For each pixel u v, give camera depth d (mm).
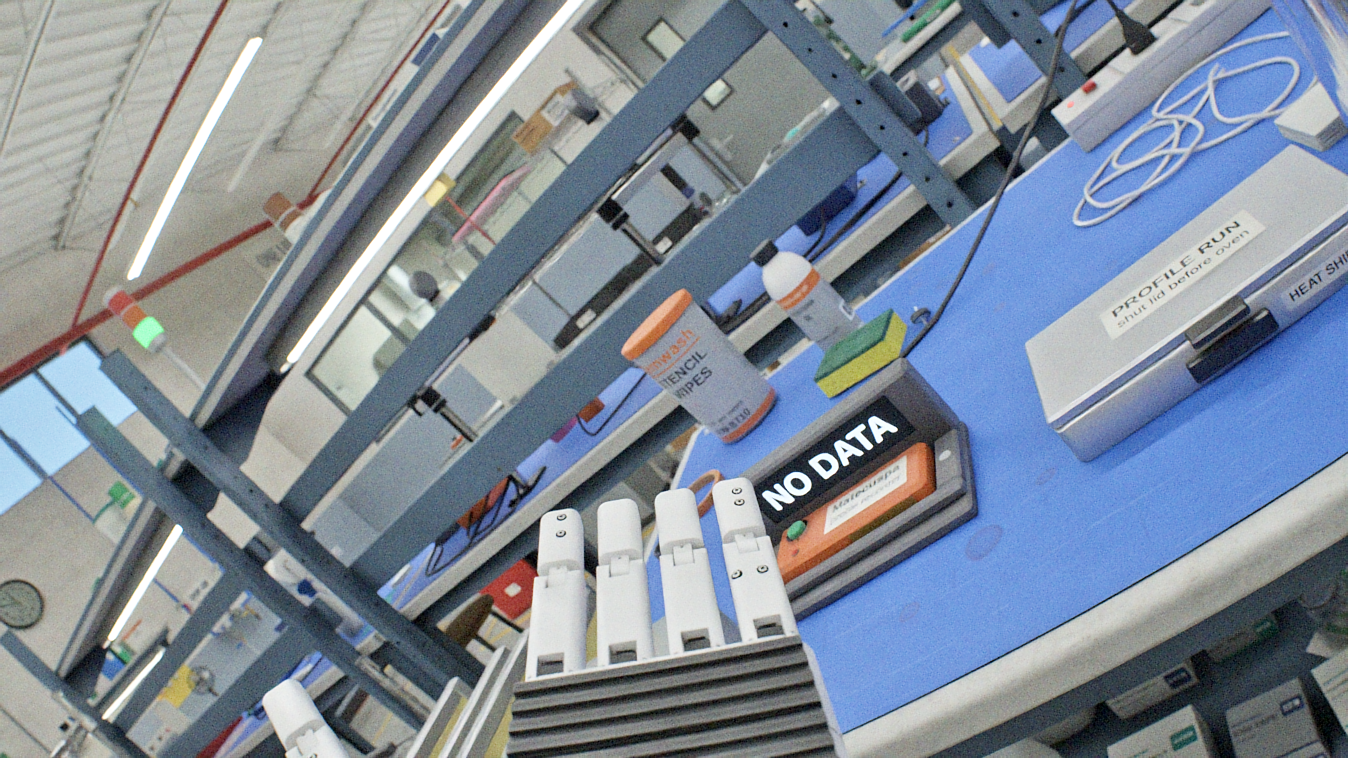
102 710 4566
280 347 1891
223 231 7906
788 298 1009
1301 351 422
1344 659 856
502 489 2153
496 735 1075
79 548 5221
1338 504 343
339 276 1762
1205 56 811
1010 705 441
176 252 7320
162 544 2376
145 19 5102
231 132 7785
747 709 185
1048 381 538
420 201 5687
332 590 1948
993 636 467
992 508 564
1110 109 864
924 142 1426
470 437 1868
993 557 523
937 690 472
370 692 2117
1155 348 469
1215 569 376
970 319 825
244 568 2025
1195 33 803
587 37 4918
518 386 1635
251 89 7431
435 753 1217
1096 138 883
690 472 1164
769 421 1070
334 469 1837
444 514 1822
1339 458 353
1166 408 484
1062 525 491
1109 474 490
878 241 1337
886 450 666
